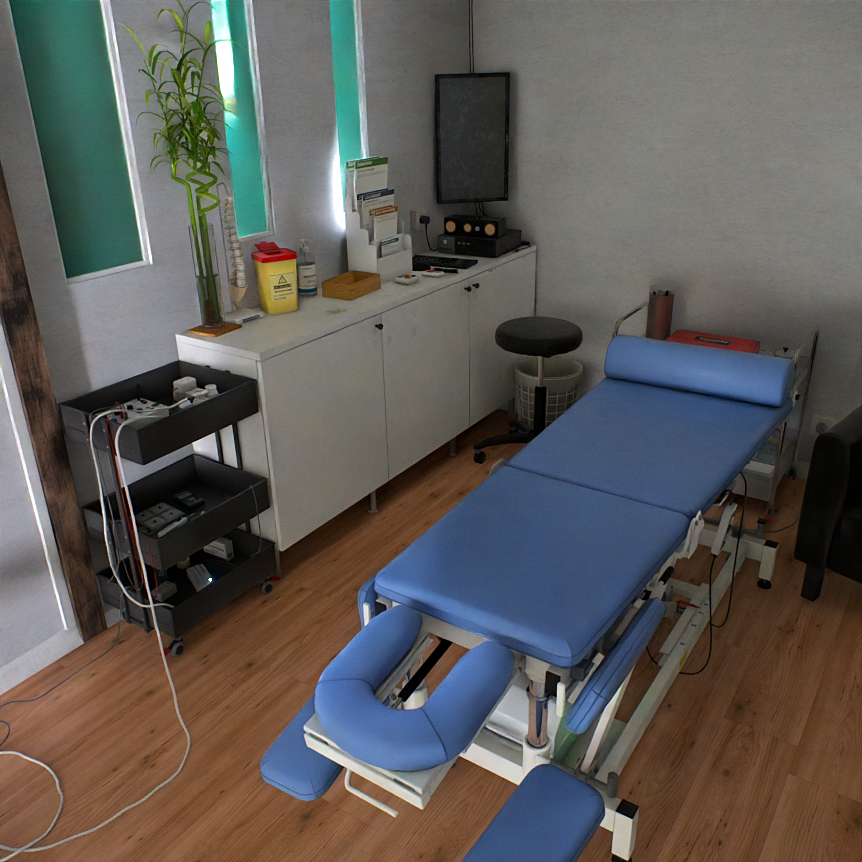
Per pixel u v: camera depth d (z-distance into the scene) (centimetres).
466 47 366.4
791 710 225.1
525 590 160.3
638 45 326.4
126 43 229.8
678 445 218.4
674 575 285.0
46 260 224.0
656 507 188.7
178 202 255.9
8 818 198.1
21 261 215.2
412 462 330.9
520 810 146.0
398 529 317.1
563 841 140.5
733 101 314.2
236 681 240.7
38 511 236.6
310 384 268.1
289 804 200.2
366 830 192.9
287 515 272.7
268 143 281.5
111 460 226.5
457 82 345.6
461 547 175.0
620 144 344.4
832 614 263.2
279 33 275.1
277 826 194.5
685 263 346.7
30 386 225.2
